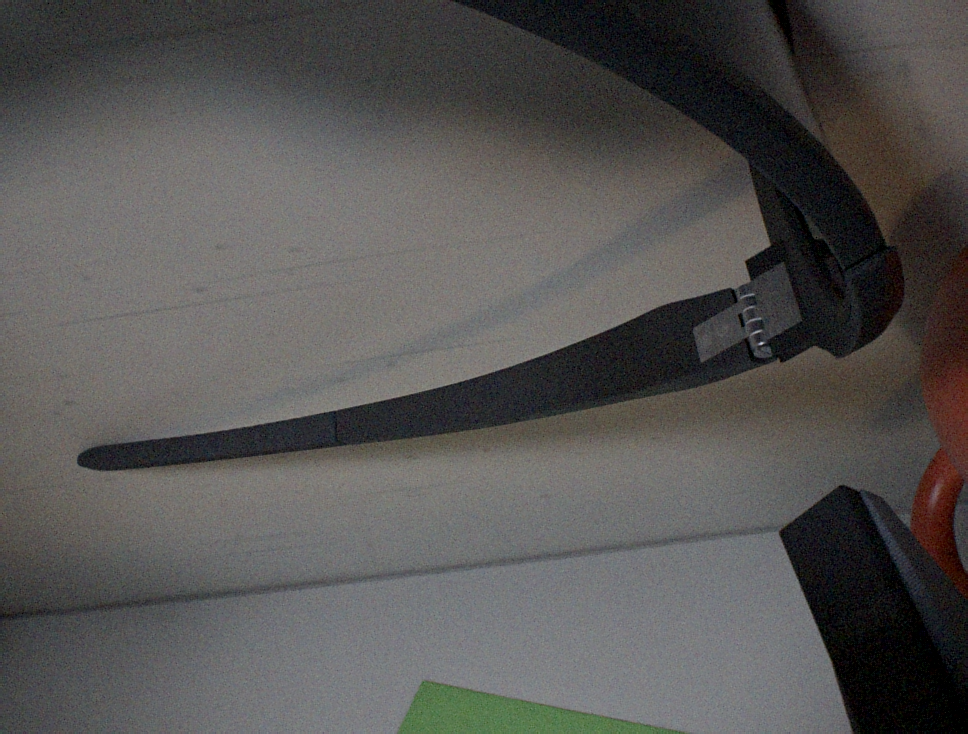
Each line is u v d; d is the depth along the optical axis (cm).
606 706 28.8
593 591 30.5
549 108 19.7
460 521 29.7
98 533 29.3
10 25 17.7
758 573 30.2
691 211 21.8
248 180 20.6
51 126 19.3
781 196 18.5
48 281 22.2
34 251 21.6
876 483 29.6
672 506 29.8
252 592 31.8
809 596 11.0
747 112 11.4
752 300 18.5
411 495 28.7
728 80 11.1
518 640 30.0
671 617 29.8
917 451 28.6
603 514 29.9
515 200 21.3
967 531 30.0
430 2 18.0
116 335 23.5
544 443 27.3
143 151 19.9
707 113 11.3
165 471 27.3
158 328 23.4
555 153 20.5
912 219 22.3
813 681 28.4
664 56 10.7
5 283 22.2
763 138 11.6
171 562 30.5
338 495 28.5
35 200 20.6
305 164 20.4
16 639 31.8
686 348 19.0
